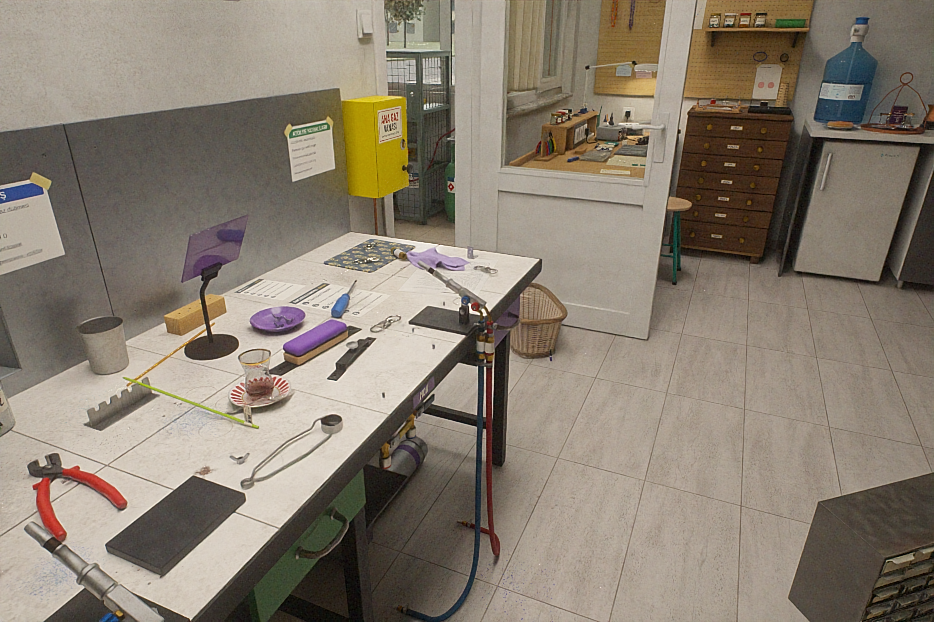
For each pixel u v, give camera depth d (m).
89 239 1.218
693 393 2.616
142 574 0.765
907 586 1.442
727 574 1.742
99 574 0.639
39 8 1.076
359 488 1.134
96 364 1.193
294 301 1.538
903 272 3.593
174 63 1.346
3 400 1.017
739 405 2.533
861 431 2.373
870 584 1.408
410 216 4.851
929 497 1.542
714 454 2.238
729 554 1.809
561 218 3.003
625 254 2.945
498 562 1.776
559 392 2.616
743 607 1.642
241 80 1.533
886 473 2.147
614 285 3.028
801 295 3.602
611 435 2.339
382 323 1.401
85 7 1.149
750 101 4.087
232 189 1.546
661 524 1.917
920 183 3.524
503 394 2.038
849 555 1.455
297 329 1.395
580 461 2.196
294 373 1.216
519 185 3.004
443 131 5.038
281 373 1.210
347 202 2.026
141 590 0.744
